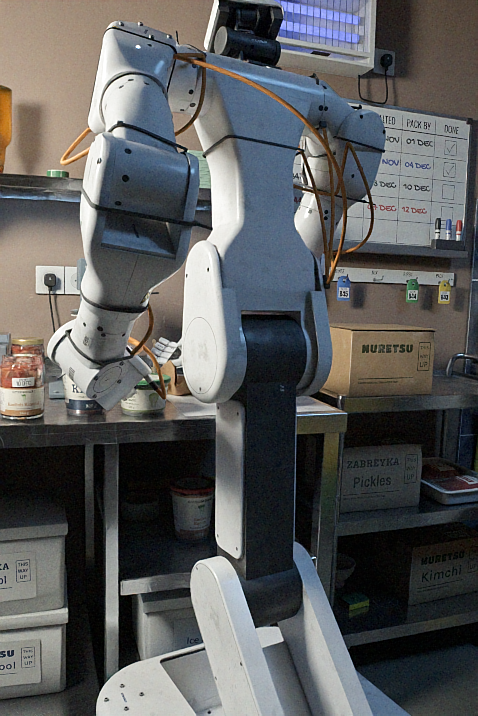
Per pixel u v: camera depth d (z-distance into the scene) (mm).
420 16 2077
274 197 987
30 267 1787
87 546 1873
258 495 991
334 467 1381
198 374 981
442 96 2143
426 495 1913
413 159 2118
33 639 1314
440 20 2103
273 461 1001
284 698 1018
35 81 1724
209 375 947
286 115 999
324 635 986
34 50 1712
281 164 994
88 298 753
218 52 1001
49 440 1164
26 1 1688
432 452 2322
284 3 1844
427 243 2178
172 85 900
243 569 997
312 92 1028
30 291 1795
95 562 1962
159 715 1049
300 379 1017
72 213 1804
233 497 1002
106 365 830
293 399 1013
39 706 1301
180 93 920
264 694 890
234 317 929
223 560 1021
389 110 2066
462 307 2281
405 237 2147
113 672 1277
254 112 968
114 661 1275
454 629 2018
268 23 1033
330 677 970
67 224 1804
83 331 796
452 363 2213
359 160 1099
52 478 1885
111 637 1266
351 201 1148
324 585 1414
